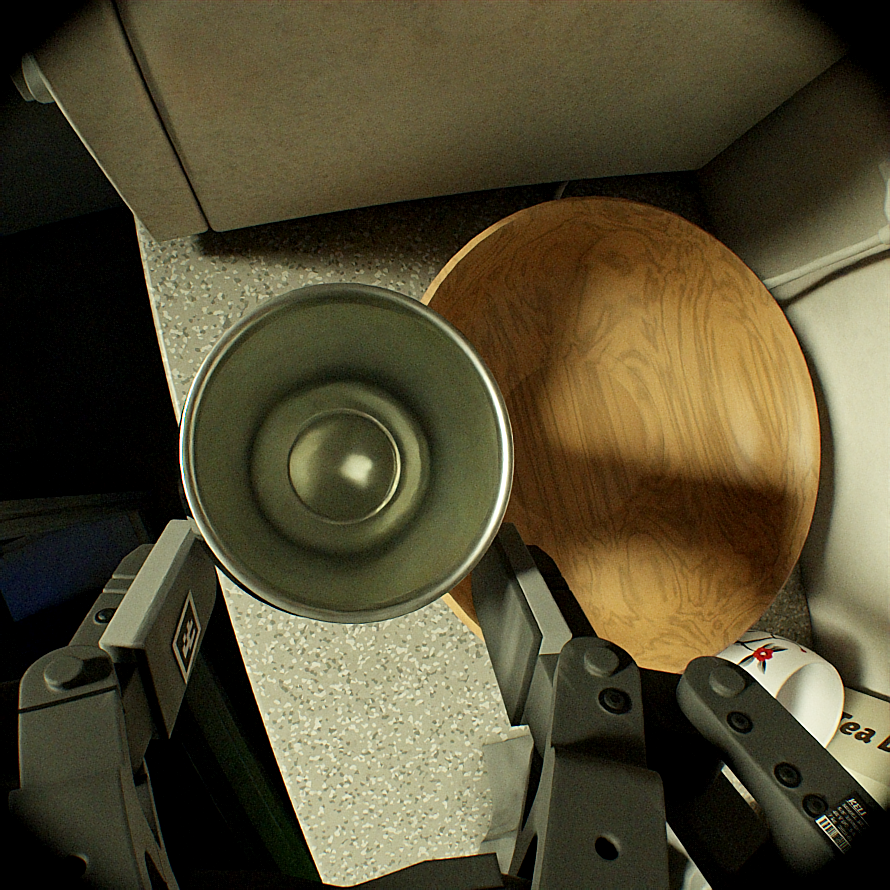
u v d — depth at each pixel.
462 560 0.084
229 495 0.134
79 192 0.948
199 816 0.821
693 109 0.246
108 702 0.056
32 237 1.040
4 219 0.929
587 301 0.288
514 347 0.284
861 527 0.294
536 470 0.291
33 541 0.889
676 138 0.275
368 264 0.287
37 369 1.030
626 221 0.248
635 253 0.269
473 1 0.149
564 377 0.299
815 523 0.329
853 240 0.254
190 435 0.076
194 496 0.075
